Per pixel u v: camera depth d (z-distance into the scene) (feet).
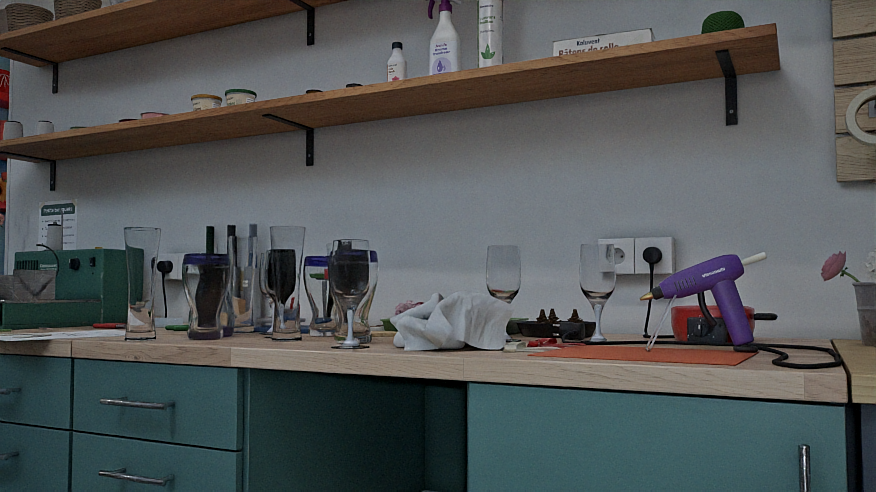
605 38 5.239
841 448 2.887
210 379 4.387
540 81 5.467
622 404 3.280
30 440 5.112
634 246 5.475
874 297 4.257
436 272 6.362
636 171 5.621
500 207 6.117
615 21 5.746
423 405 6.293
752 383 3.031
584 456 3.347
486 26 5.684
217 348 4.356
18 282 6.373
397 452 5.876
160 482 4.340
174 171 7.838
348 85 6.275
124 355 4.708
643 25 5.646
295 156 7.112
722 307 3.833
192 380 4.452
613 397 3.299
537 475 3.443
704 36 4.653
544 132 5.971
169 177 7.867
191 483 4.419
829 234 5.010
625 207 5.647
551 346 4.322
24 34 7.805
